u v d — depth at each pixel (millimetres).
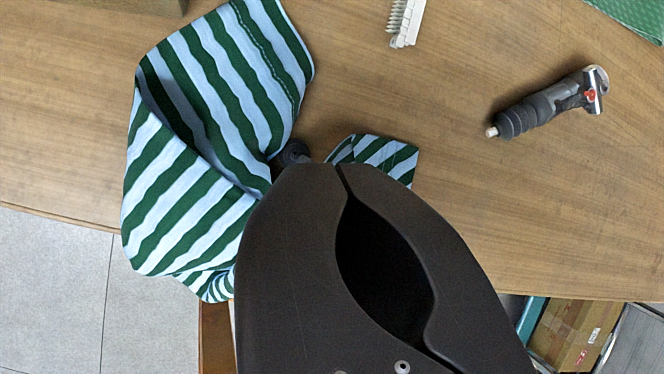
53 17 172
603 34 272
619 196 311
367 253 126
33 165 183
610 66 279
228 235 202
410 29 217
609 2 263
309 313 84
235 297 86
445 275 97
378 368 75
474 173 258
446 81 239
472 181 259
